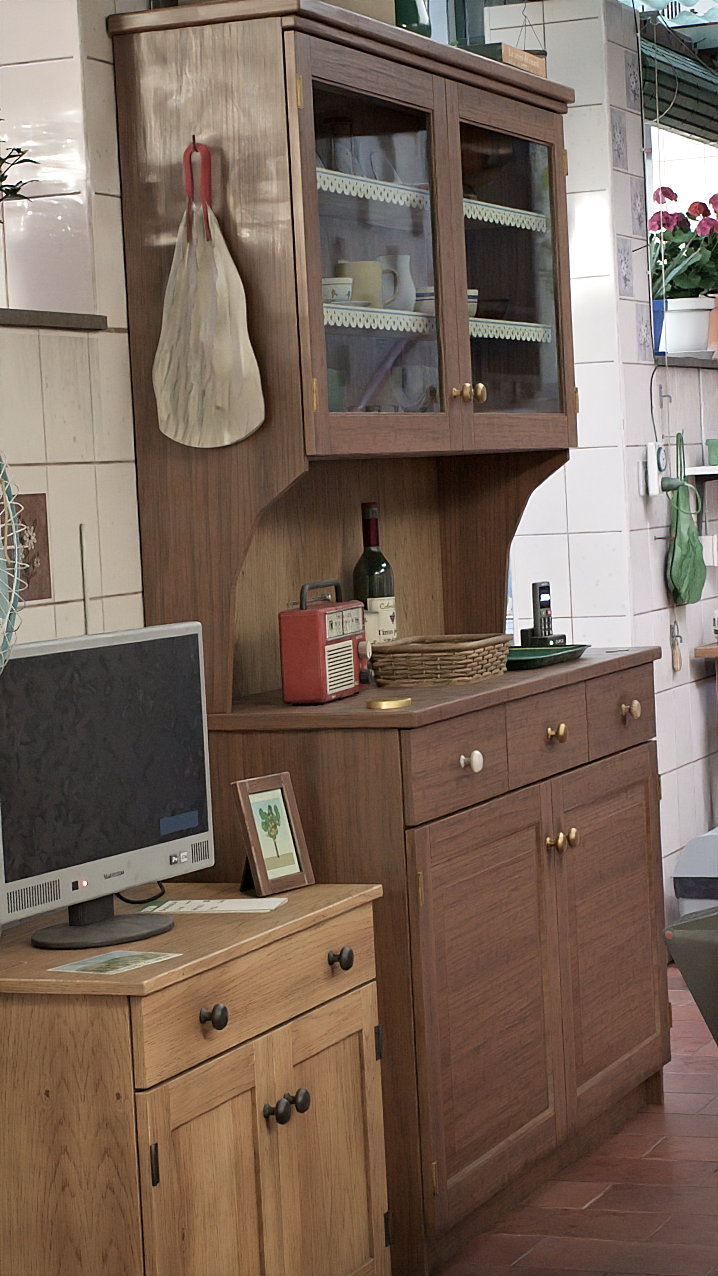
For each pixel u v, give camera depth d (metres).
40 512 4.126
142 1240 3.505
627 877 5.278
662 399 7.120
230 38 4.297
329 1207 4.020
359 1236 4.119
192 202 4.303
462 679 4.722
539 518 6.903
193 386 4.321
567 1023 4.926
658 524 7.071
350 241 5.207
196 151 4.295
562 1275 4.378
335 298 4.742
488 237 5.515
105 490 4.317
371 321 4.624
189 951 3.667
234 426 4.303
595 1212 4.737
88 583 4.242
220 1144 3.694
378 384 5.316
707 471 7.267
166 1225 3.525
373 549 5.107
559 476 6.877
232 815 4.388
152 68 4.349
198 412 4.324
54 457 4.169
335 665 4.488
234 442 4.325
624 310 6.849
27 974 3.554
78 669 3.760
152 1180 3.491
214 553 4.368
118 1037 3.493
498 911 4.616
